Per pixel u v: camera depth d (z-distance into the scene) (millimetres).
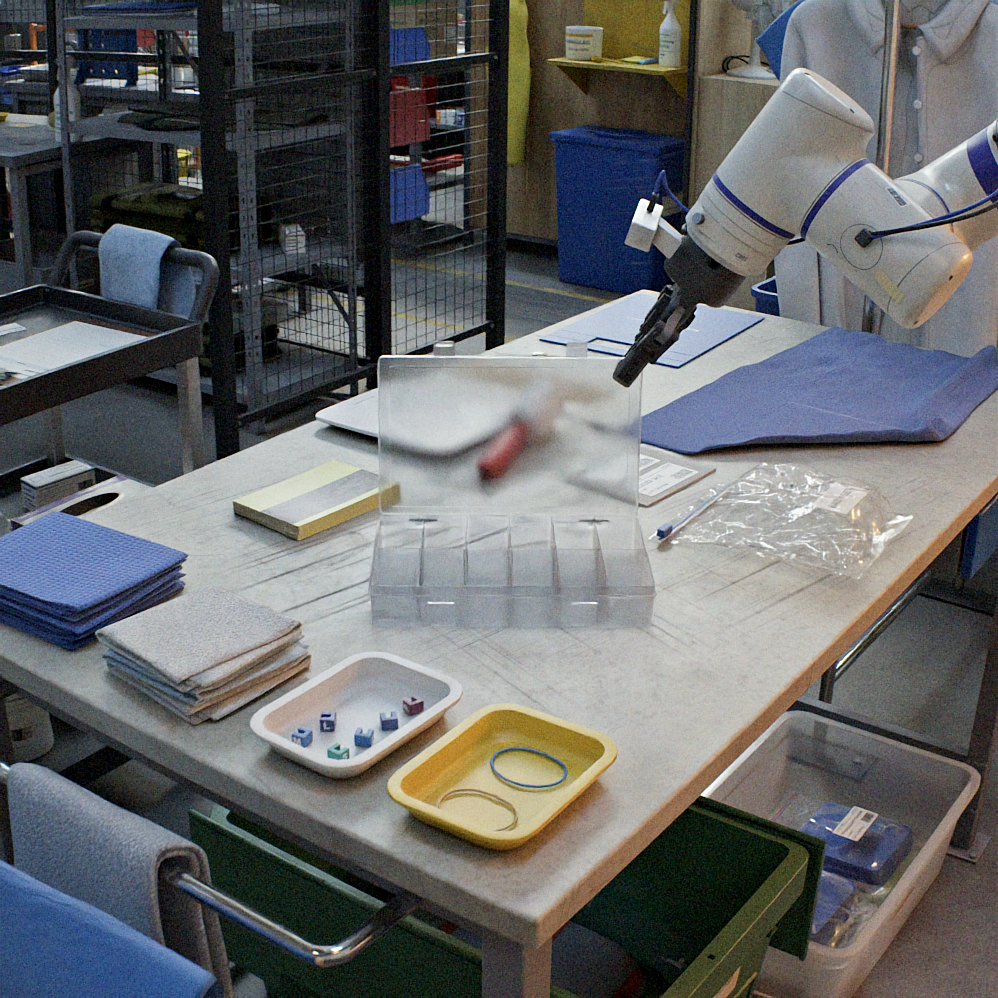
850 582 1456
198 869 1138
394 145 4317
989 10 2140
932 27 2187
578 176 5672
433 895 1024
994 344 2313
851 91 2367
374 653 1262
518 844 1036
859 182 1280
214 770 1138
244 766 1137
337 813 1082
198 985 889
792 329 2300
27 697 1364
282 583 1441
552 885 1005
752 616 1387
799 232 1332
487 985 1071
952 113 2242
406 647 1324
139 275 2376
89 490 2391
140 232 2399
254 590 1425
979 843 2411
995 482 1734
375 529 1564
